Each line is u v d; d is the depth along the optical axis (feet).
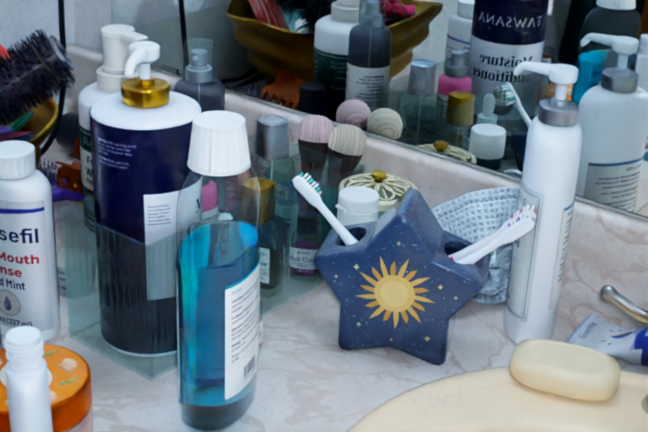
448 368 3.053
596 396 2.854
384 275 2.966
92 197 3.509
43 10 4.351
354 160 3.584
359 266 2.978
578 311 3.323
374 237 2.951
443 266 2.924
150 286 2.907
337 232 3.105
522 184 3.035
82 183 3.550
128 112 2.760
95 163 2.829
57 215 3.850
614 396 2.912
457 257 3.044
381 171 3.467
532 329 3.134
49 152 4.381
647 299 3.167
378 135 3.683
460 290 2.933
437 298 2.957
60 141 4.333
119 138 2.735
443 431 2.753
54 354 2.720
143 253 2.864
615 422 2.807
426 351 3.037
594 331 3.182
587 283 3.277
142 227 2.831
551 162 2.917
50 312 3.051
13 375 2.282
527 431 2.800
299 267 3.428
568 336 3.238
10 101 3.401
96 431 2.722
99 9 4.368
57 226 3.770
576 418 2.817
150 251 2.863
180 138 2.771
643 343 3.045
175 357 3.046
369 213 3.248
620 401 2.892
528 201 3.000
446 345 3.031
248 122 3.953
